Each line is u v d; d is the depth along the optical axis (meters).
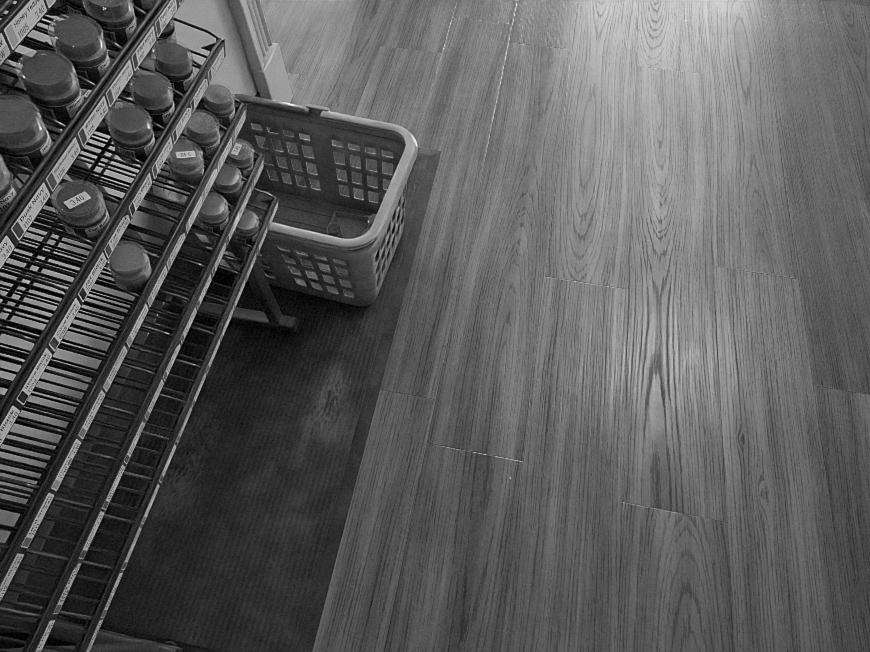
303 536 0.975
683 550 0.964
